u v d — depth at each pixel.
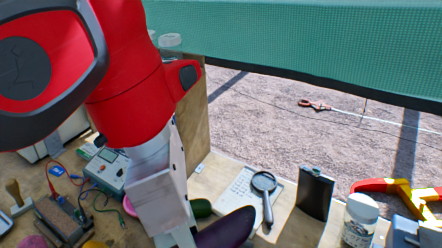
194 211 0.729
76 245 0.699
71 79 0.172
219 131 2.534
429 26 0.562
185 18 0.908
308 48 0.721
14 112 0.151
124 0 0.213
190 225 0.383
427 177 1.863
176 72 0.276
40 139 0.177
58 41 0.165
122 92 0.227
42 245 0.664
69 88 0.171
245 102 2.945
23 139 0.164
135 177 0.249
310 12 0.676
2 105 0.147
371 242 0.652
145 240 0.710
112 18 0.206
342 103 2.756
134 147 0.264
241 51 0.848
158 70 0.248
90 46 0.183
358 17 0.618
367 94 0.681
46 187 0.909
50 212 0.767
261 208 0.755
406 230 0.573
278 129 2.479
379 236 0.663
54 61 0.164
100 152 0.936
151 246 0.694
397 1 0.569
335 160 2.079
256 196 0.792
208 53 0.925
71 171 0.966
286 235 0.687
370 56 0.638
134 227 0.746
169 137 0.282
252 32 0.794
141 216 0.258
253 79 3.415
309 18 0.683
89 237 0.723
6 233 0.763
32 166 1.010
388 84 0.643
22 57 0.151
